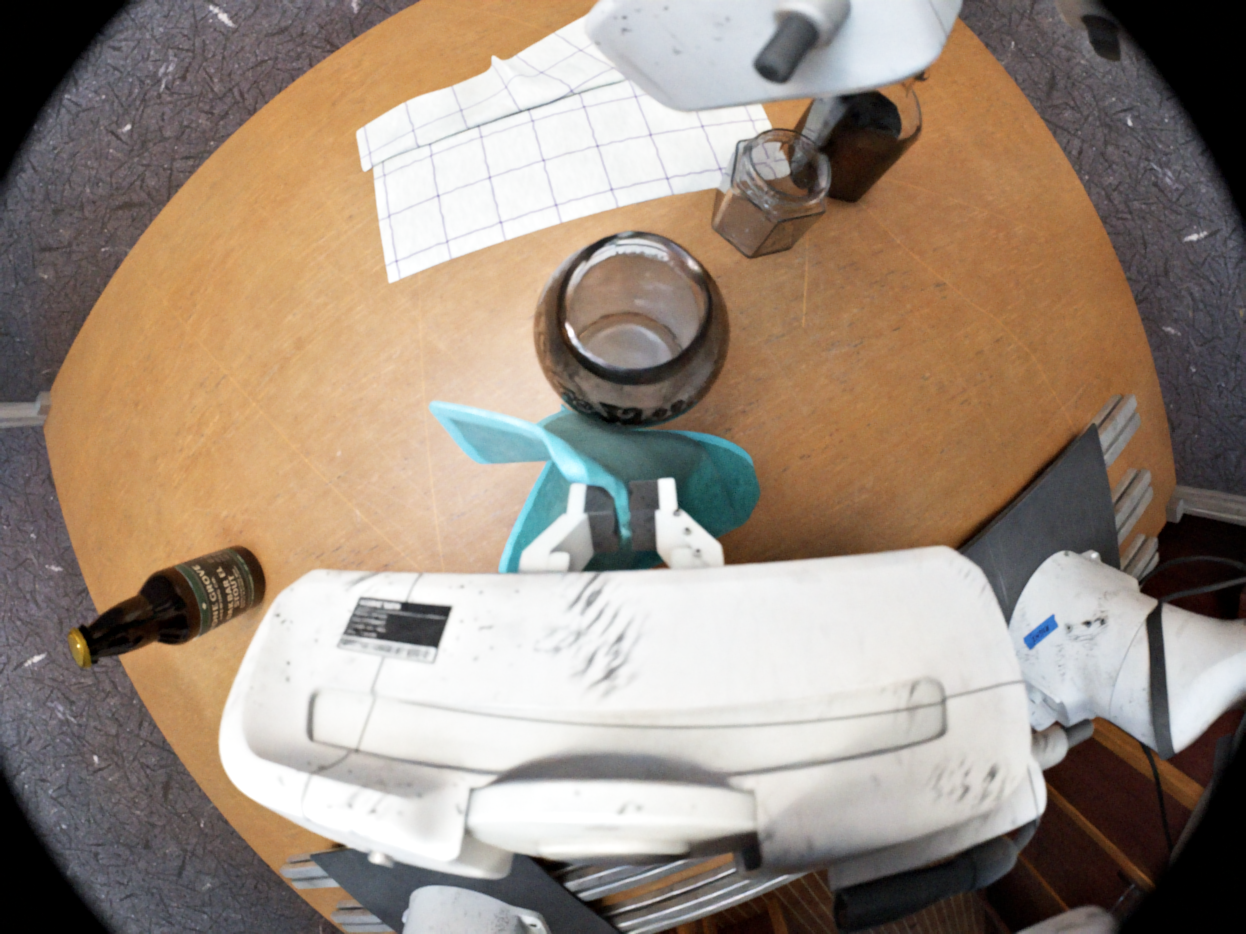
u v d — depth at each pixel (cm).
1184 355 29.3
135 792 31.2
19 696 19.5
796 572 11.3
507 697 9.4
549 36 34.2
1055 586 31.1
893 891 5.9
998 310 36.3
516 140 35.5
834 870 7.0
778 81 5.4
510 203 36.1
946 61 33.3
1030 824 6.1
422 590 11.8
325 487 38.5
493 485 38.4
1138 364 36.2
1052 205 34.8
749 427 37.7
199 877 31.3
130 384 37.7
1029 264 35.7
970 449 37.7
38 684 24.0
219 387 37.8
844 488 38.1
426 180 35.9
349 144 35.5
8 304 20.3
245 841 43.6
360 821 6.3
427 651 10.4
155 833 29.9
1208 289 20.5
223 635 40.2
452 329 37.3
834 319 36.8
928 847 6.5
